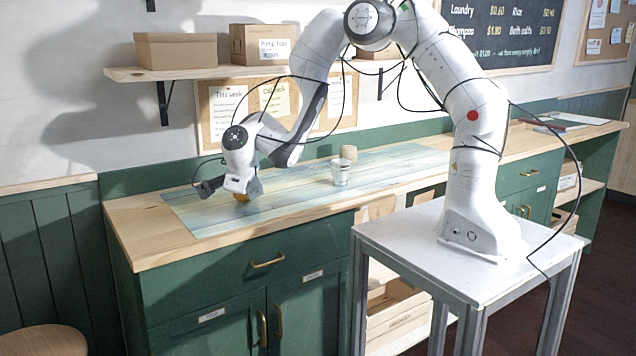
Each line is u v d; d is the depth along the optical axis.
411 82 2.008
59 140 1.231
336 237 1.381
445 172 1.629
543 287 2.465
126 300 1.252
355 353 1.200
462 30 2.096
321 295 1.426
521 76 2.537
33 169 1.214
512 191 1.971
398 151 1.899
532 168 2.020
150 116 1.359
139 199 1.353
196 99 1.414
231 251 1.158
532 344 2.021
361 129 1.906
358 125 1.868
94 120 1.269
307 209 1.286
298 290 1.357
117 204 1.314
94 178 1.288
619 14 3.006
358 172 1.618
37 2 1.116
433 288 0.896
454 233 0.998
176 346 1.149
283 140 1.071
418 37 0.923
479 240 0.967
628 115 3.514
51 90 1.187
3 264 1.229
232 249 1.158
